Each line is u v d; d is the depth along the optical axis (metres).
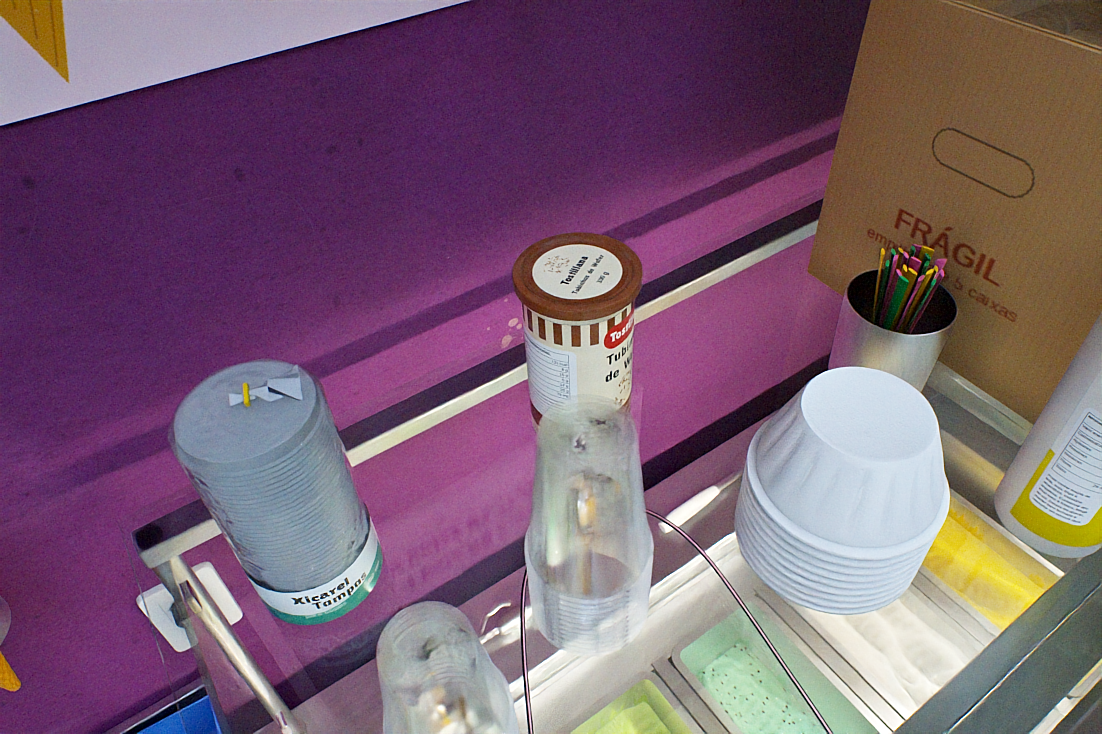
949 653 1.063
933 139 0.630
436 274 0.786
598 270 0.573
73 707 0.836
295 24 0.565
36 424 0.630
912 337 0.620
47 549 0.704
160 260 0.612
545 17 0.689
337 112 0.628
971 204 0.624
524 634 0.538
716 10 0.802
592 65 0.750
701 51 0.823
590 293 0.554
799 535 0.503
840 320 0.673
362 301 0.751
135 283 0.611
